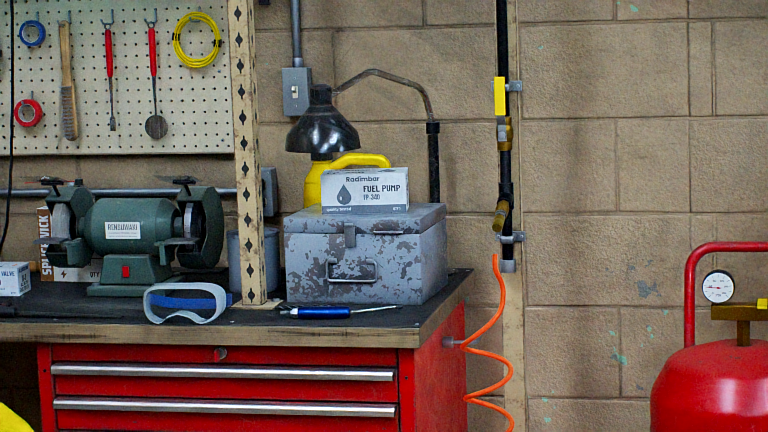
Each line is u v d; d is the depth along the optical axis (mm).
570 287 3815
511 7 3408
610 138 3745
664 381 3311
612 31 3709
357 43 3835
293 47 3844
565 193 3785
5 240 4093
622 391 3825
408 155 3848
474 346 3883
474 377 3894
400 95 3831
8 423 2126
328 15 3839
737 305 3306
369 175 3520
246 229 3471
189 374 3393
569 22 3729
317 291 3515
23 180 4059
